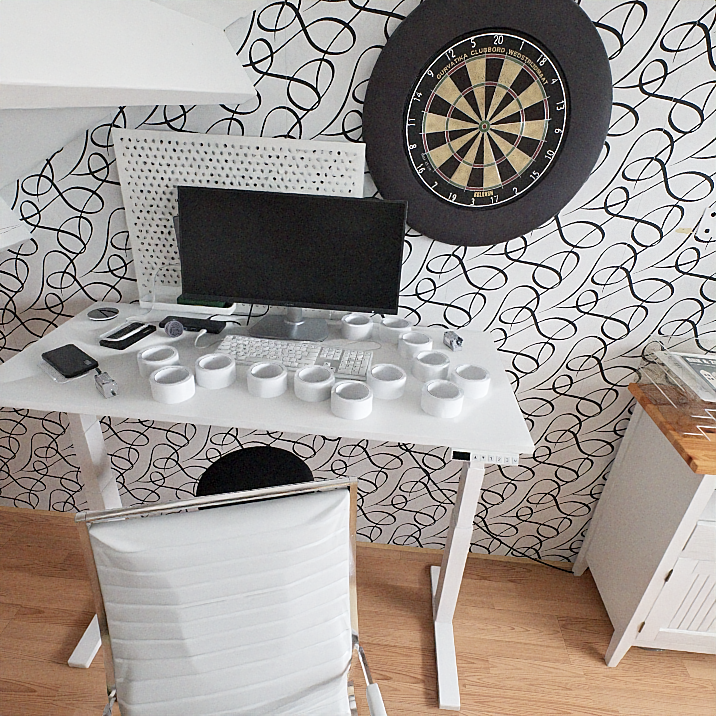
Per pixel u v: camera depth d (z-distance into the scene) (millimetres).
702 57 1262
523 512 2044
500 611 1938
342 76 1346
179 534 900
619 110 1332
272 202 1387
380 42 1302
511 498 2013
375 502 2082
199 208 1405
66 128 1347
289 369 1307
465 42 1250
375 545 2186
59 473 2149
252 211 1398
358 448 1952
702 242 1477
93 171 1521
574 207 1459
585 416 1799
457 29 1236
